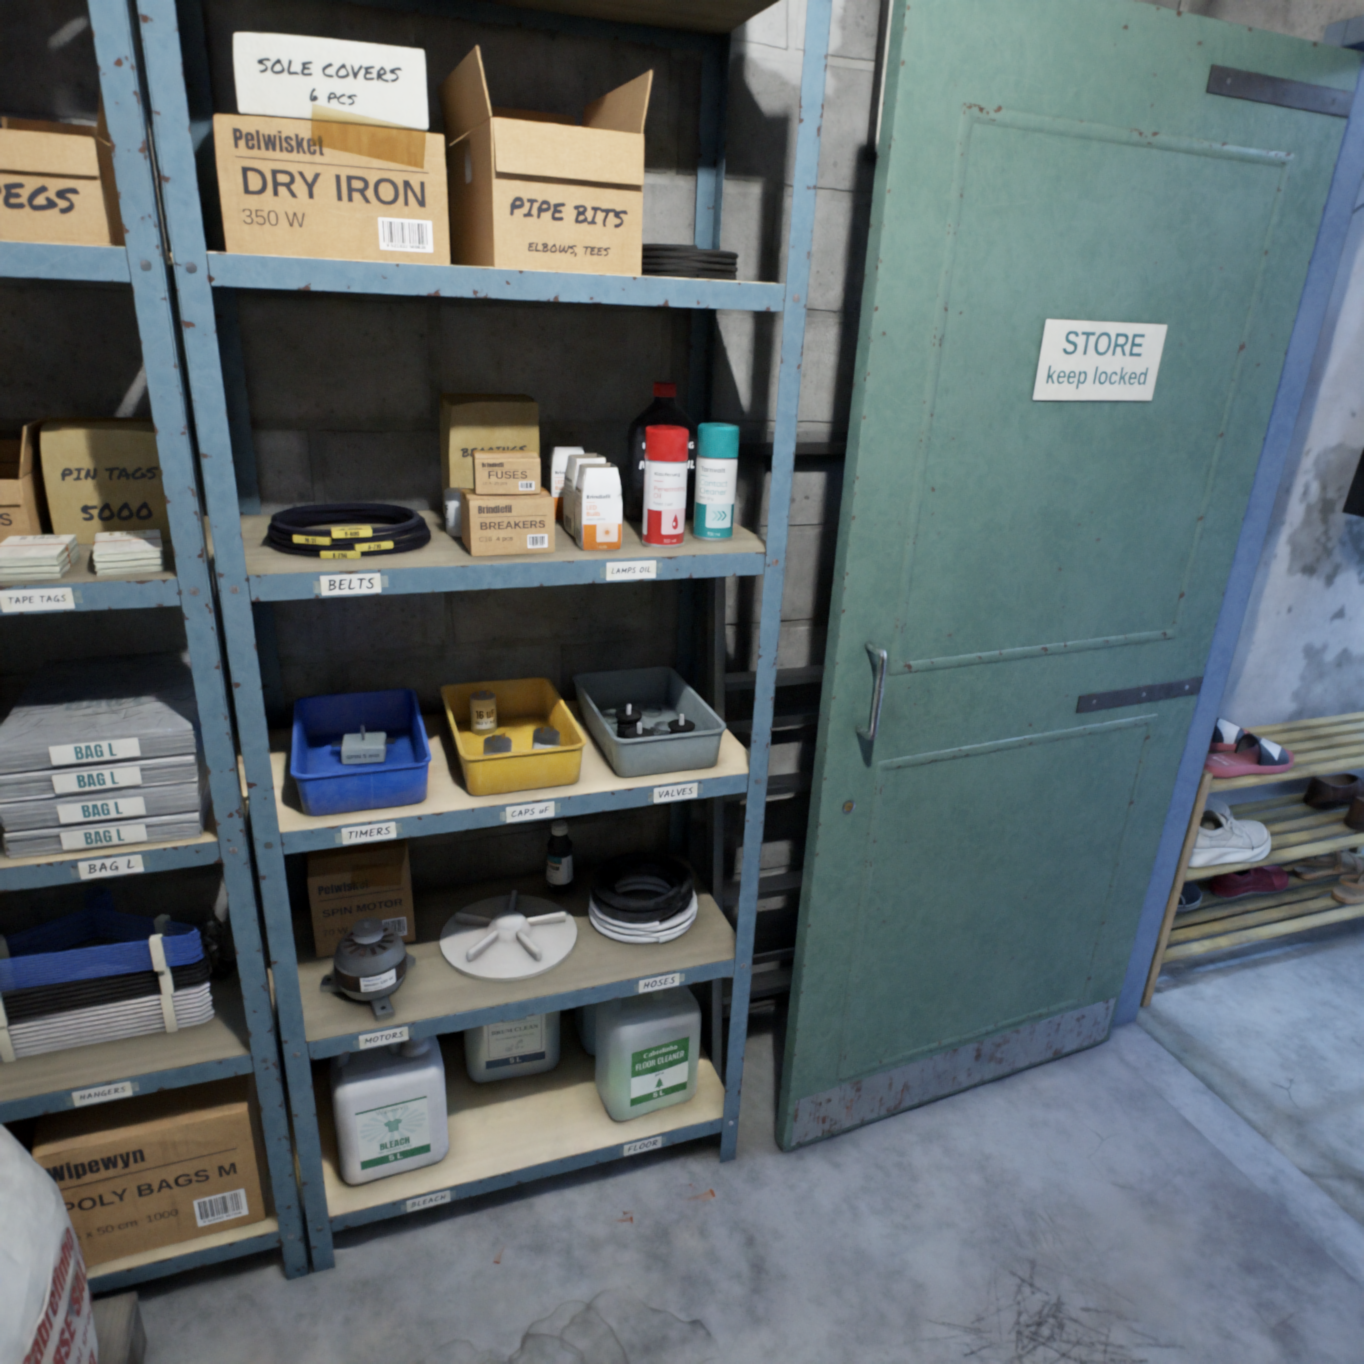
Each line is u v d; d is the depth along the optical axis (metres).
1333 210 1.696
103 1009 1.470
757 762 1.604
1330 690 2.653
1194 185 1.508
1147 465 1.680
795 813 2.171
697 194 1.607
